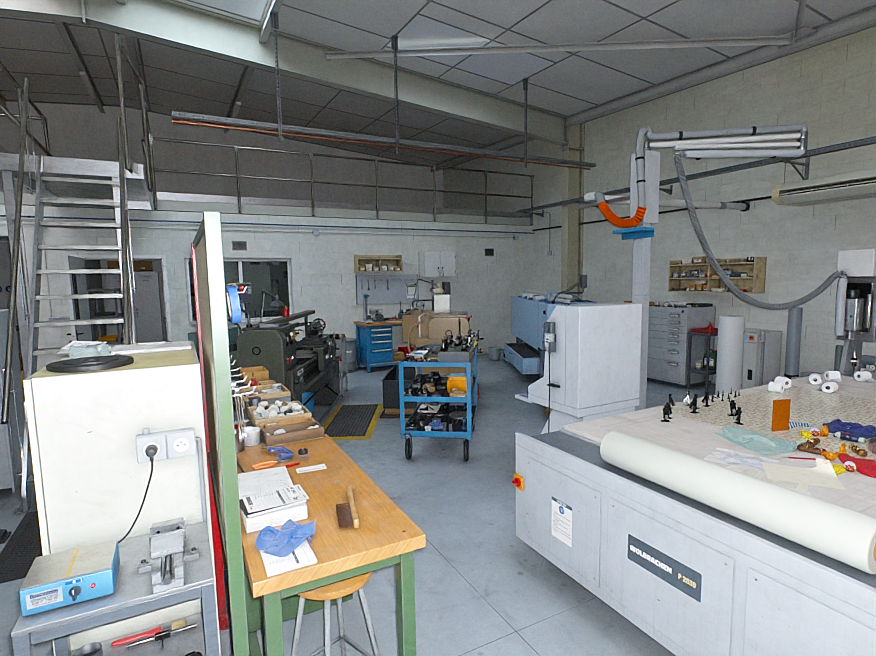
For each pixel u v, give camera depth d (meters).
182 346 2.136
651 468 2.217
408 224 9.877
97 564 1.382
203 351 2.269
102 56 8.334
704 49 6.584
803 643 1.618
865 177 5.316
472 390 4.794
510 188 11.980
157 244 7.889
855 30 5.531
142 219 7.764
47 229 7.226
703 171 7.631
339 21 6.589
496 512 3.644
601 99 8.572
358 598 2.693
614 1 5.654
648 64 7.134
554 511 2.689
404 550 1.645
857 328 4.527
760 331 6.313
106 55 8.308
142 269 11.166
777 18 5.738
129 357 1.803
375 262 9.615
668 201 6.278
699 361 7.292
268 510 1.743
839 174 6.087
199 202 8.113
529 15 6.069
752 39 6.080
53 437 1.579
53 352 4.257
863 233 5.916
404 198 14.366
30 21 6.988
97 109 10.824
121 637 1.694
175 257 8.023
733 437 2.769
